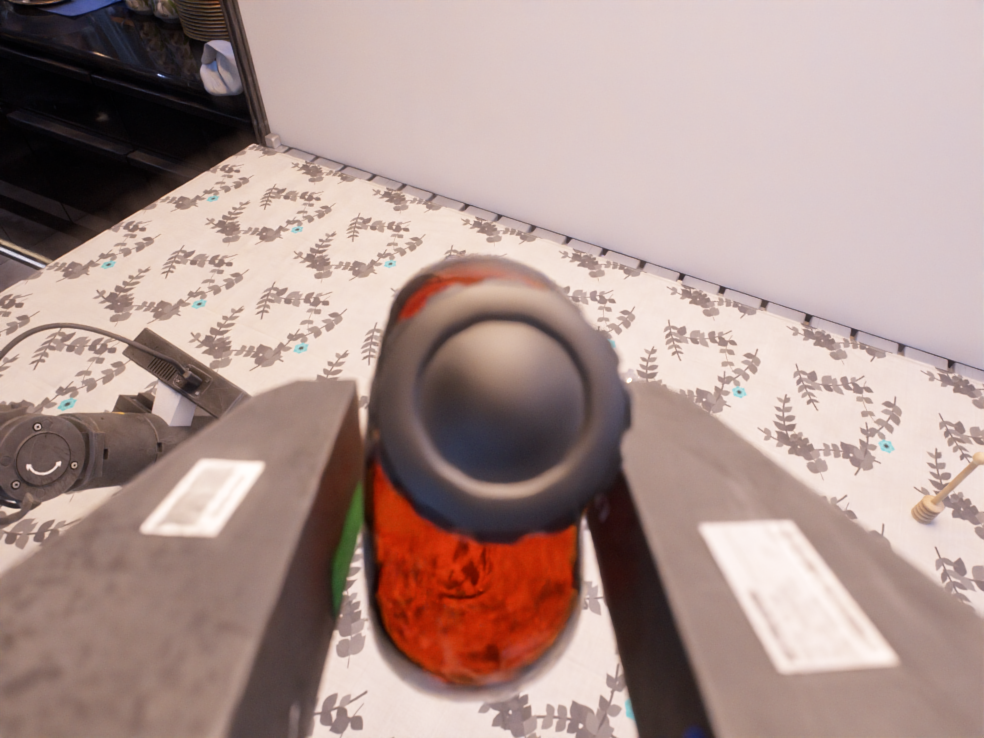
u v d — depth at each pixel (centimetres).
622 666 8.2
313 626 7.5
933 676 5.5
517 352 7.2
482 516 6.8
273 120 108.0
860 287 79.6
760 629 5.8
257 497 7.4
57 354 74.4
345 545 9.1
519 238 94.4
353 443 9.9
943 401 75.3
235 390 49.4
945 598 6.3
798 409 73.4
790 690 5.3
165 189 155.5
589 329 7.4
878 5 60.2
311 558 7.4
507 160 91.4
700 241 85.7
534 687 51.5
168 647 5.5
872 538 7.1
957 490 66.6
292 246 90.7
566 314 7.5
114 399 70.1
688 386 75.2
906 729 5.0
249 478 7.7
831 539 7.1
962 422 73.1
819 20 63.2
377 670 51.9
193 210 95.8
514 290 7.5
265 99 105.6
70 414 44.9
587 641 54.2
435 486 6.8
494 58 81.9
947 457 69.5
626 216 88.4
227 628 5.7
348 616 54.8
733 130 74.0
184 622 5.8
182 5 130.7
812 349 80.5
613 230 90.9
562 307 7.5
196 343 76.6
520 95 83.6
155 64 128.6
